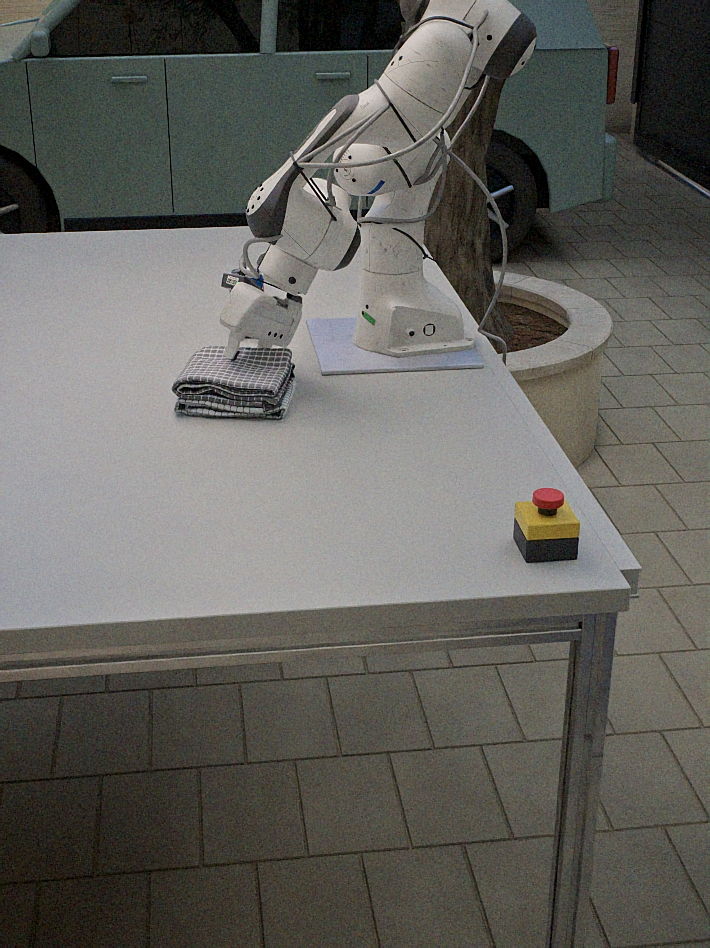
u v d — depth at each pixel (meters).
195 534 1.743
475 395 2.192
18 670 1.565
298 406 2.147
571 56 5.739
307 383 2.240
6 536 1.737
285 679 3.054
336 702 2.968
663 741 2.845
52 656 1.563
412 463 1.947
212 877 2.460
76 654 1.567
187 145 5.688
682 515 3.810
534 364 3.795
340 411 2.128
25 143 5.597
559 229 6.712
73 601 1.586
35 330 2.487
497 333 4.136
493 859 2.505
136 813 2.624
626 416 4.480
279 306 2.139
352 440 2.023
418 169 2.251
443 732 2.867
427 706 2.955
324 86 5.658
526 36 1.959
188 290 2.716
